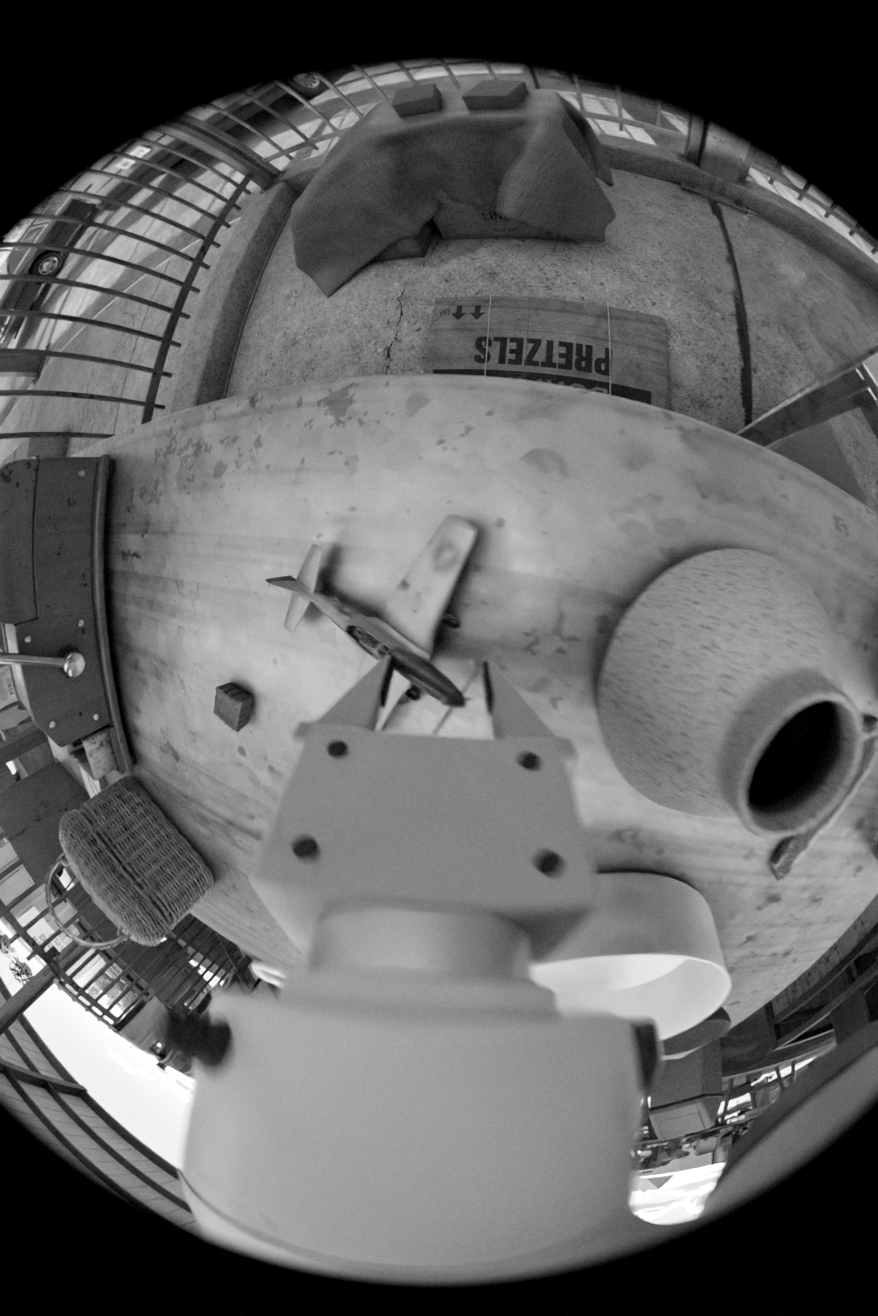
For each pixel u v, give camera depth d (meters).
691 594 0.141
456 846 0.082
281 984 0.056
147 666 0.313
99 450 0.260
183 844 0.383
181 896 0.342
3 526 0.160
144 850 0.341
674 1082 0.928
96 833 0.306
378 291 0.757
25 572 0.200
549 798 0.095
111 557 0.291
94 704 0.314
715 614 0.128
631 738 0.164
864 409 0.140
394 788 0.096
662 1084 0.970
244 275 0.738
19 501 0.169
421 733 0.240
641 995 0.243
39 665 0.225
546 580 0.192
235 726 0.270
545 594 0.194
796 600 0.115
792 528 0.138
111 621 0.317
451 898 0.070
